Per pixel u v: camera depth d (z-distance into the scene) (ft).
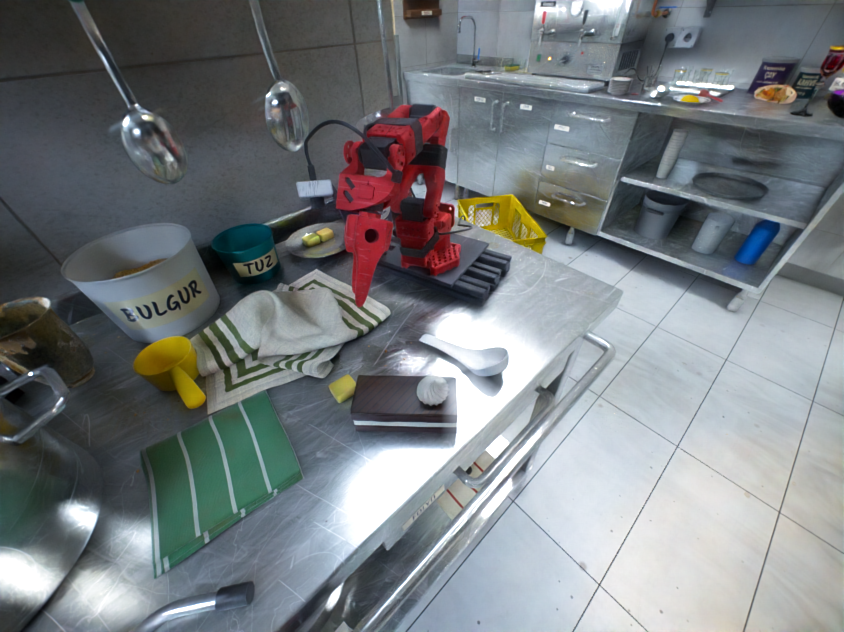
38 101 1.444
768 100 4.977
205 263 2.131
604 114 5.759
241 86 1.890
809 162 5.557
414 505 1.179
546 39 6.529
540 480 3.898
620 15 5.565
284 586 0.967
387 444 1.271
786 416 4.386
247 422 1.328
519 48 8.120
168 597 0.957
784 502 3.652
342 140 2.434
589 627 2.974
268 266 2.026
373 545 1.089
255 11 1.297
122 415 1.400
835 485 3.760
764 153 5.887
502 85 6.765
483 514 3.131
